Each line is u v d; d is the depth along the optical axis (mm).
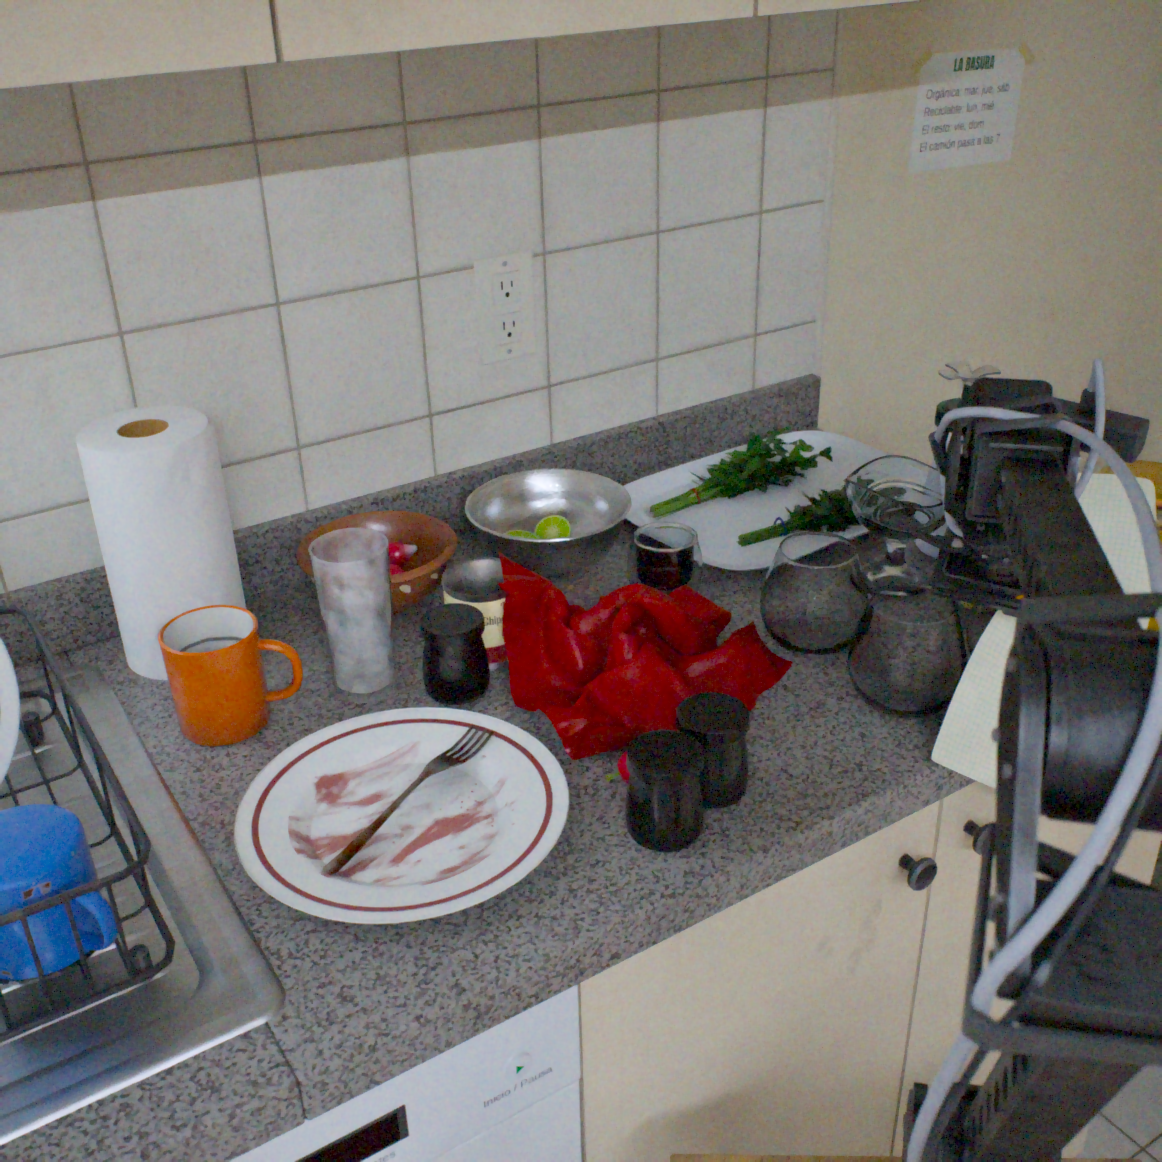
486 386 1380
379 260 1254
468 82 1231
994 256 1752
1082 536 641
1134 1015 423
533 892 911
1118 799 430
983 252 1736
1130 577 1049
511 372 1391
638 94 1339
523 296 1359
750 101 1421
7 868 788
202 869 936
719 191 1447
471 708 1117
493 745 1040
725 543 1374
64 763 1069
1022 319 1839
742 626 1227
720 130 1414
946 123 1602
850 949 1109
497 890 885
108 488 1080
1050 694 452
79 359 1135
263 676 1085
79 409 1153
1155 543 554
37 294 1095
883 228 1616
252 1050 794
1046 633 489
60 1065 785
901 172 1594
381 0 831
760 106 1431
